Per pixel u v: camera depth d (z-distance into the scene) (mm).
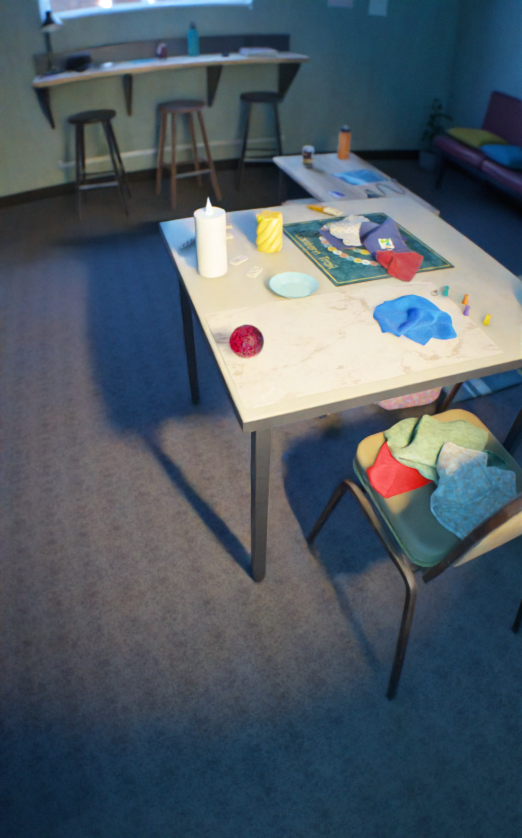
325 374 976
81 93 3130
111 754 1094
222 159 3843
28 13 2597
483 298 1193
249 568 1486
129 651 1296
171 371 2113
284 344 1041
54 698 1188
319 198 2433
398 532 1045
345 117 3857
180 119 3506
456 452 1080
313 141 3947
